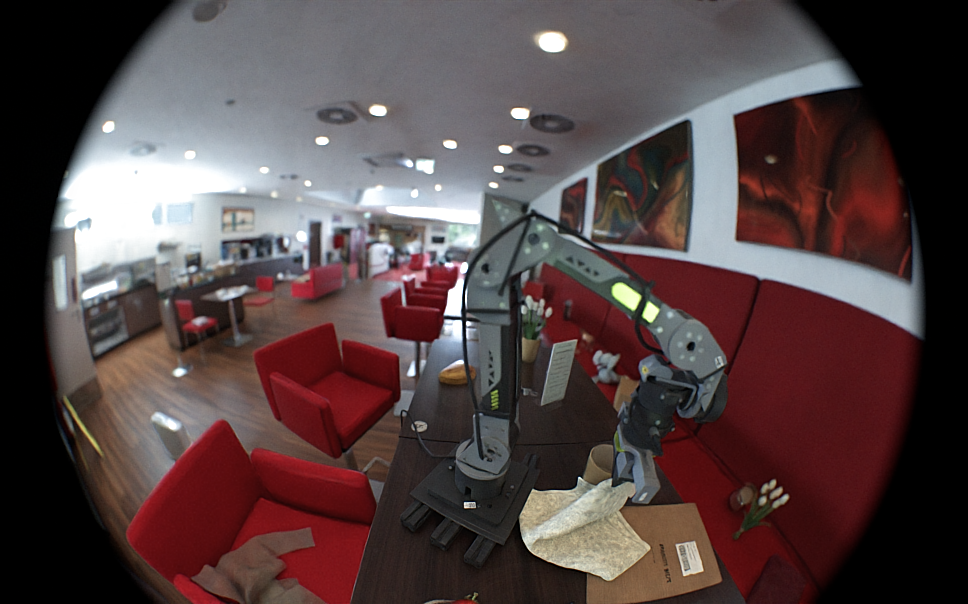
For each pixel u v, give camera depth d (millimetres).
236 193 4381
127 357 1261
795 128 373
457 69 1290
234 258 4693
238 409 1606
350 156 3217
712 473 732
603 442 593
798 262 581
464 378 851
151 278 2134
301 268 7720
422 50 1057
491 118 2076
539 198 5798
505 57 1125
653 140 1580
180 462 228
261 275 5683
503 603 221
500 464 349
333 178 4547
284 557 299
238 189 4036
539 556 290
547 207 5085
